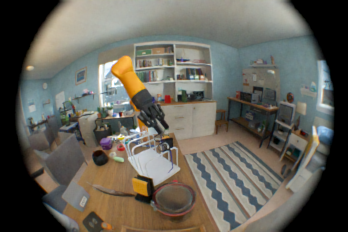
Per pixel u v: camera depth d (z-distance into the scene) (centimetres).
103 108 187.1
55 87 131.9
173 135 81.2
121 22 95.9
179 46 187.9
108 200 20.0
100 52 164.7
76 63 147.5
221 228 29.0
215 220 41.8
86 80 174.9
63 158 41.4
